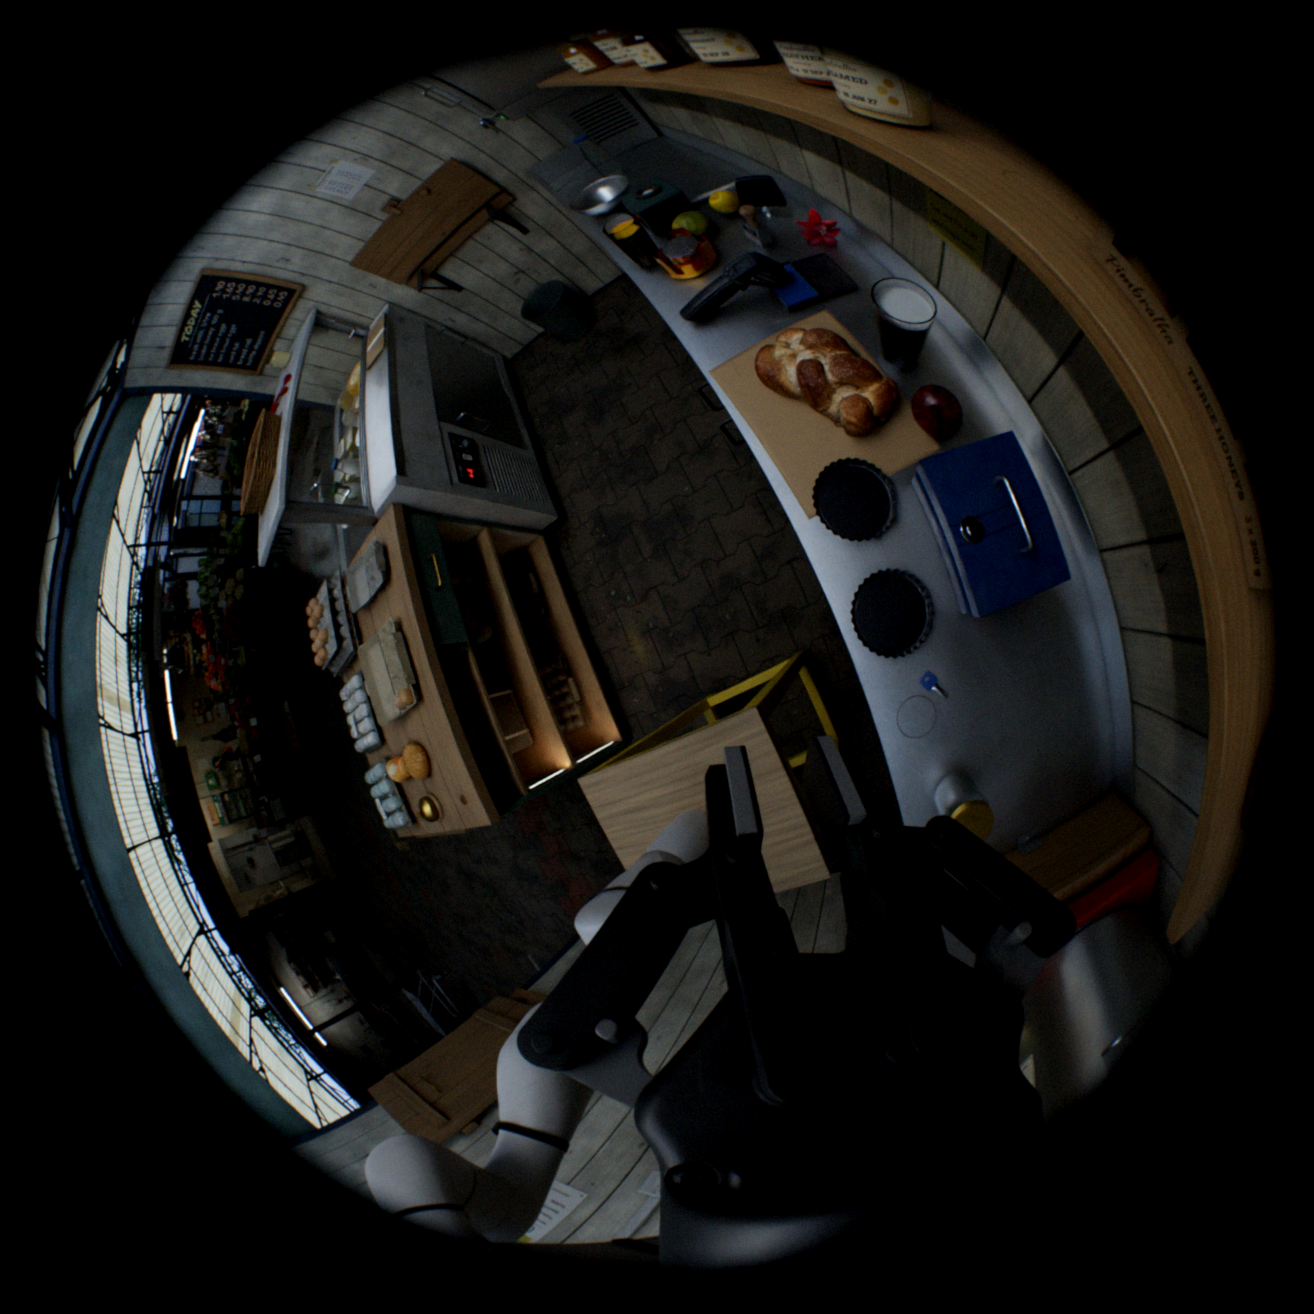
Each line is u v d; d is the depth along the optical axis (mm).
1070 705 385
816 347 445
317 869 5152
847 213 347
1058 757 396
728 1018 55
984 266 200
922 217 215
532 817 2049
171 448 2373
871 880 77
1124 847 226
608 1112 528
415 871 2851
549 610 1690
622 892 463
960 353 391
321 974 4224
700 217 466
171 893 1243
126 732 1385
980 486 362
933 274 309
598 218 605
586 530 1718
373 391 1030
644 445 1569
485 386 1510
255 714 2860
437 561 1111
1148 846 200
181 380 454
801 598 1388
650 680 1665
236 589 2796
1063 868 307
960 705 473
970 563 382
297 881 5022
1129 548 227
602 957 69
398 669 980
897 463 475
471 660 1135
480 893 2422
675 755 701
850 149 174
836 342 430
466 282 1162
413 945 3239
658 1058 730
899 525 488
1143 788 242
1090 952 163
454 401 1286
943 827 82
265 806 3424
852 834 95
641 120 394
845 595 533
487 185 657
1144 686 245
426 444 1092
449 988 3255
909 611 495
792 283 470
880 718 527
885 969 57
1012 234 57
